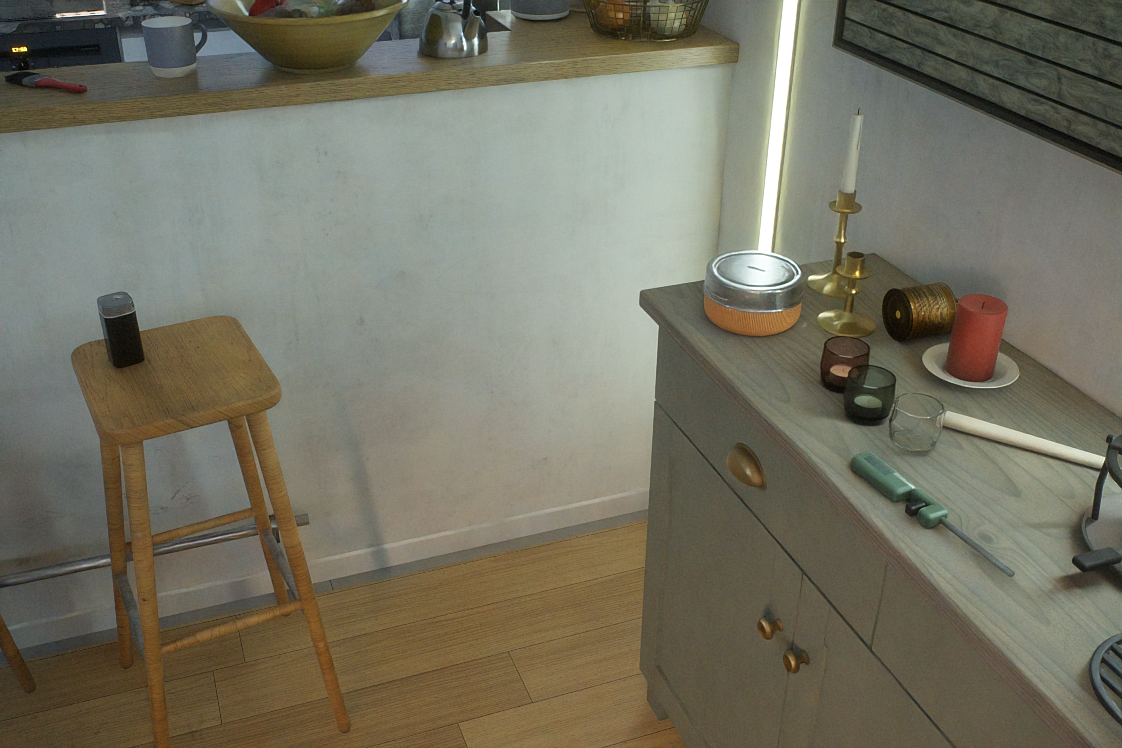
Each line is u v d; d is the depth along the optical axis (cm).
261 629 258.2
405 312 247.8
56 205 212.2
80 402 231.7
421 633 257.4
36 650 251.9
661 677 224.1
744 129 247.3
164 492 247.8
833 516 153.0
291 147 222.4
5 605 247.2
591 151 245.3
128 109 206.3
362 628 258.7
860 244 214.1
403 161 231.7
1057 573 132.0
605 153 246.7
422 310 249.0
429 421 263.1
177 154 215.5
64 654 250.9
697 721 212.6
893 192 202.0
